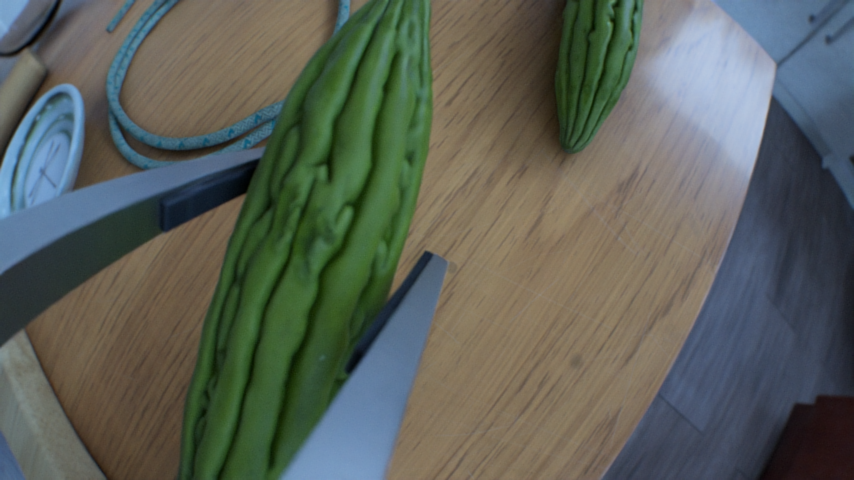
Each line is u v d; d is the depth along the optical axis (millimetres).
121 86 146
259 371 56
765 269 788
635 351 129
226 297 60
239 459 54
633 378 127
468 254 134
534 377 127
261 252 57
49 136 131
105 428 115
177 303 127
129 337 124
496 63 150
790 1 573
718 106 153
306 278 57
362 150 58
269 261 56
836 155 773
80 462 100
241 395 56
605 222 138
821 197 846
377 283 68
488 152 142
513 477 120
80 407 116
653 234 138
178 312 127
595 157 143
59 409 110
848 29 446
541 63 151
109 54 150
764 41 756
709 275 136
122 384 120
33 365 110
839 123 689
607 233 137
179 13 155
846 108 628
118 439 115
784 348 749
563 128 133
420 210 137
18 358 101
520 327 130
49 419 99
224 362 57
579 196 140
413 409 124
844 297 784
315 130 56
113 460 113
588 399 126
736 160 147
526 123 145
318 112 56
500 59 150
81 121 118
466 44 151
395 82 60
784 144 871
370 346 50
